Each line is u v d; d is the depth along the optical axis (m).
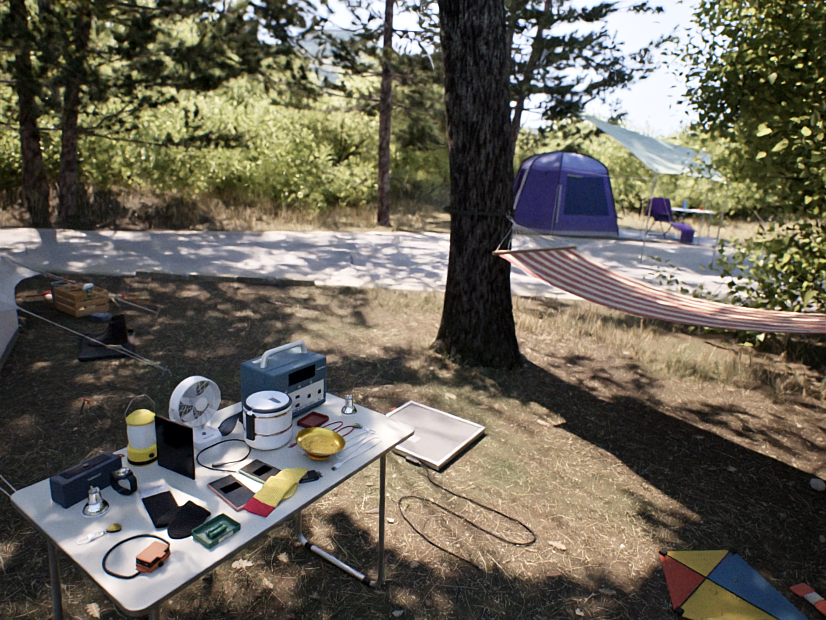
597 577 2.176
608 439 3.308
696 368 4.634
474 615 1.957
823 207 4.520
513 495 2.688
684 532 2.485
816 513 2.686
